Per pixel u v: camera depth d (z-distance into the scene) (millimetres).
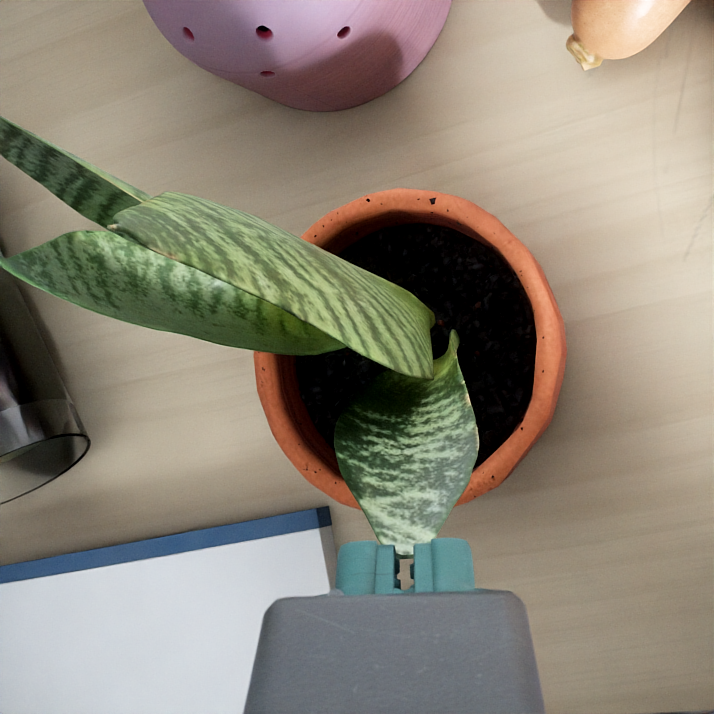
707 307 435
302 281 297
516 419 391
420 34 463
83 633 521
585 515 450
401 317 347
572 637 451
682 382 438
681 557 436
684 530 436
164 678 505
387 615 151
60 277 337
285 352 376
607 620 446
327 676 138
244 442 506
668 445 439
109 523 530
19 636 534
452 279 402
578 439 452
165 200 288
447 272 403
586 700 448
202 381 514
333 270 327
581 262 453
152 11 440
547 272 458
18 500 550
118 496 529
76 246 350
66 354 541
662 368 441
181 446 517
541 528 457
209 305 373
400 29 450
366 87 471
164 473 520
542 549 456
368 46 443
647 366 443
